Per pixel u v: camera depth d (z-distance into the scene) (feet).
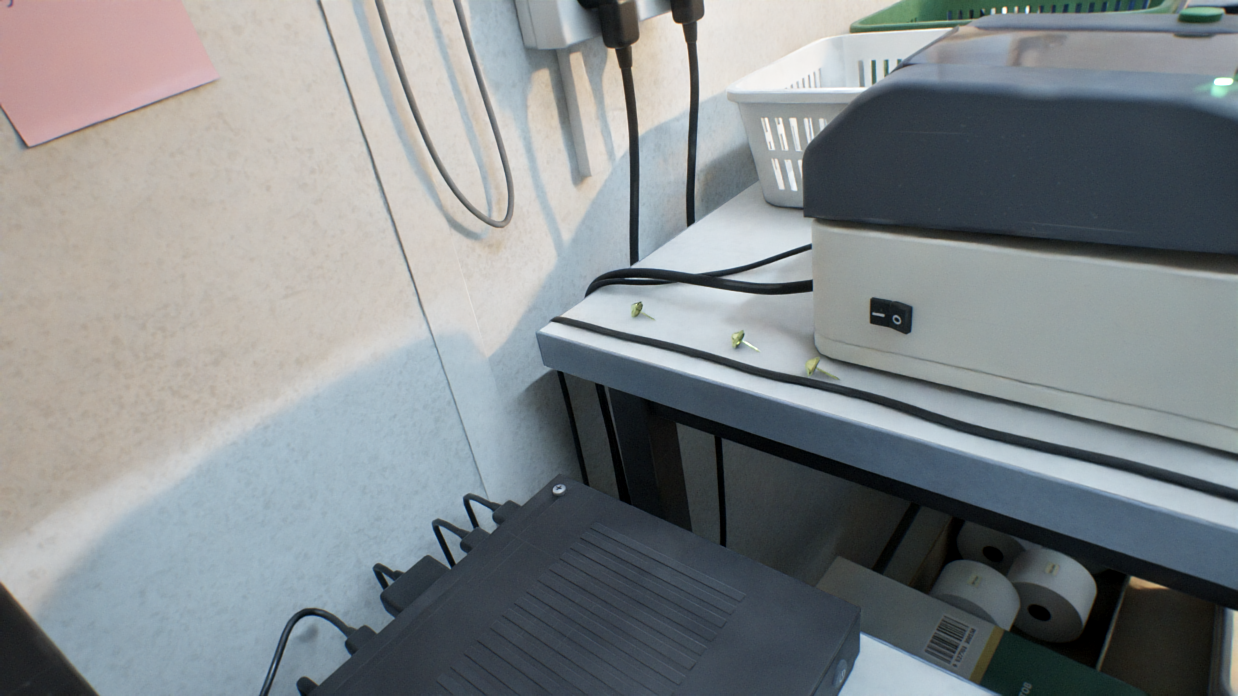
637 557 1.140
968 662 2.216
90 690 0.444
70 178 0.881
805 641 0.961
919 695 0.989
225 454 1.106
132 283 0.959
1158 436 0.886
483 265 1.425
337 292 1.194
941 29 1.822
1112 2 2.101
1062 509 0.867
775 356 1.189
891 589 2.494
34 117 0.839
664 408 1.427
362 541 1.340
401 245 1.268
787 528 2.983
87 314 0.926
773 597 1.031
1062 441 0.908
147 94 0.921
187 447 1.060
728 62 1.930
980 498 0.935
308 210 1.126
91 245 0.914
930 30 1.834
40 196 0.862
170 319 1.005
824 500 3.261
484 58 1.321
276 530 1.200
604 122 1.606
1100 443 0.893
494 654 1.028
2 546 0.906
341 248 1.183
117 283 0.945
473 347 1.442
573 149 1.549
